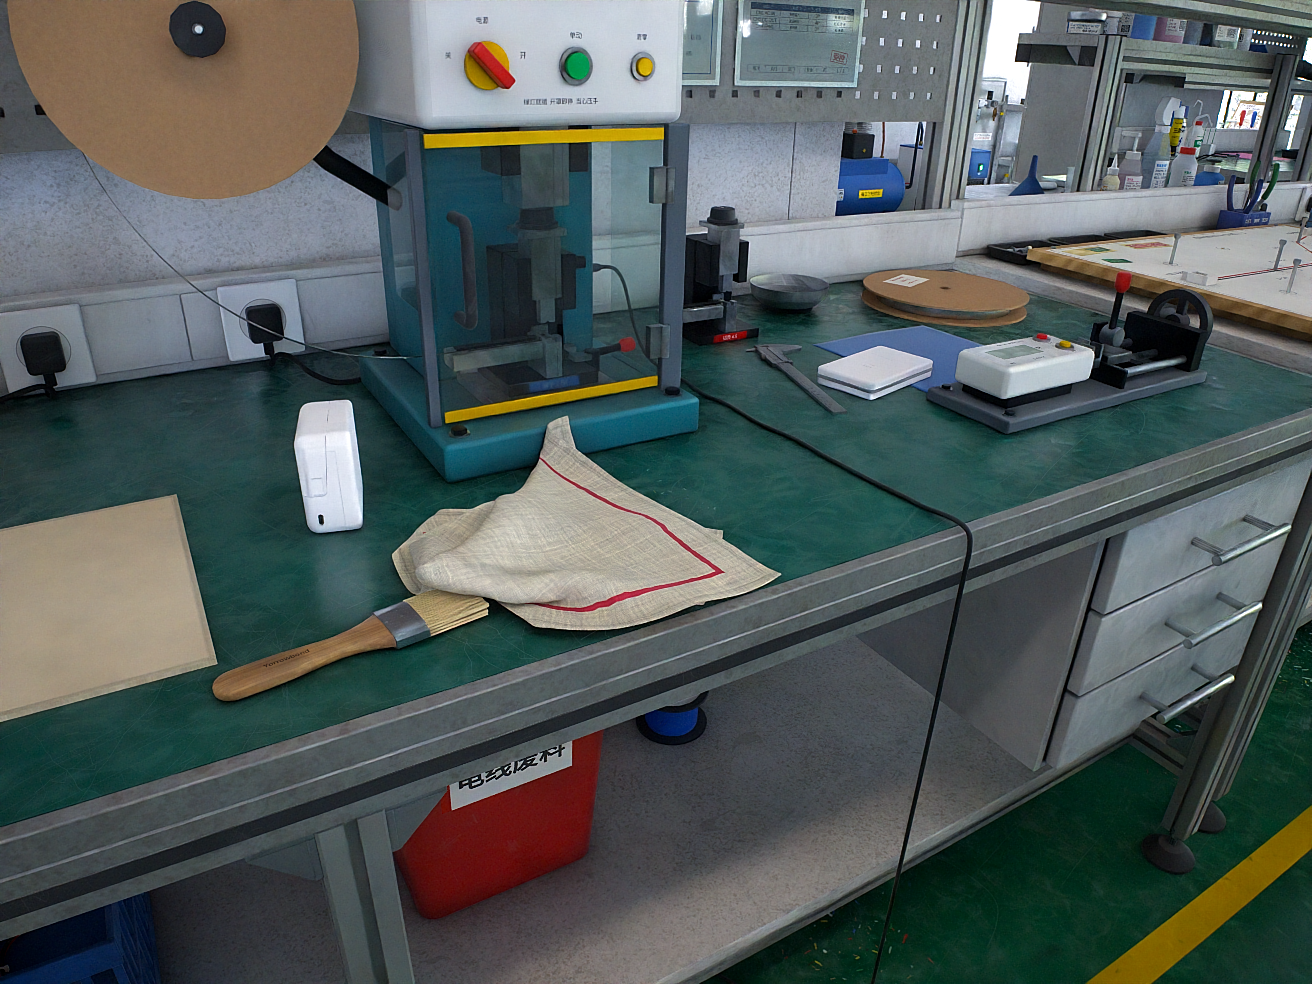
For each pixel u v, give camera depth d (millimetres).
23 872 415
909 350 1117
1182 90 3843
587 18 684
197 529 674
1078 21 1901
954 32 1393
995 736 1053
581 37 687
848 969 1207
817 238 1369
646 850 1113
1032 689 990
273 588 605
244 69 661
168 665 520
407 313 878
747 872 1086
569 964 968
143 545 643
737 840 1131
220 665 528
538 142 710
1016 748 1028
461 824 954
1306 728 1657
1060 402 927
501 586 579
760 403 940
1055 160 3887
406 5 627
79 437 824
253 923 997
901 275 1388
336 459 646
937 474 793
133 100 632
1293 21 1628
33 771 444
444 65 645
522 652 549
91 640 539
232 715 489
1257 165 1980
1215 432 903
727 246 1088
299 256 1090
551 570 622
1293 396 1012
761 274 1342
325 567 631
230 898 1026
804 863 1099
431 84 646
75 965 717
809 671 1444
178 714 488
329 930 994
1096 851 1394
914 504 737
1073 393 953
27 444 808
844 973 1201
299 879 1055
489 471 766
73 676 508
